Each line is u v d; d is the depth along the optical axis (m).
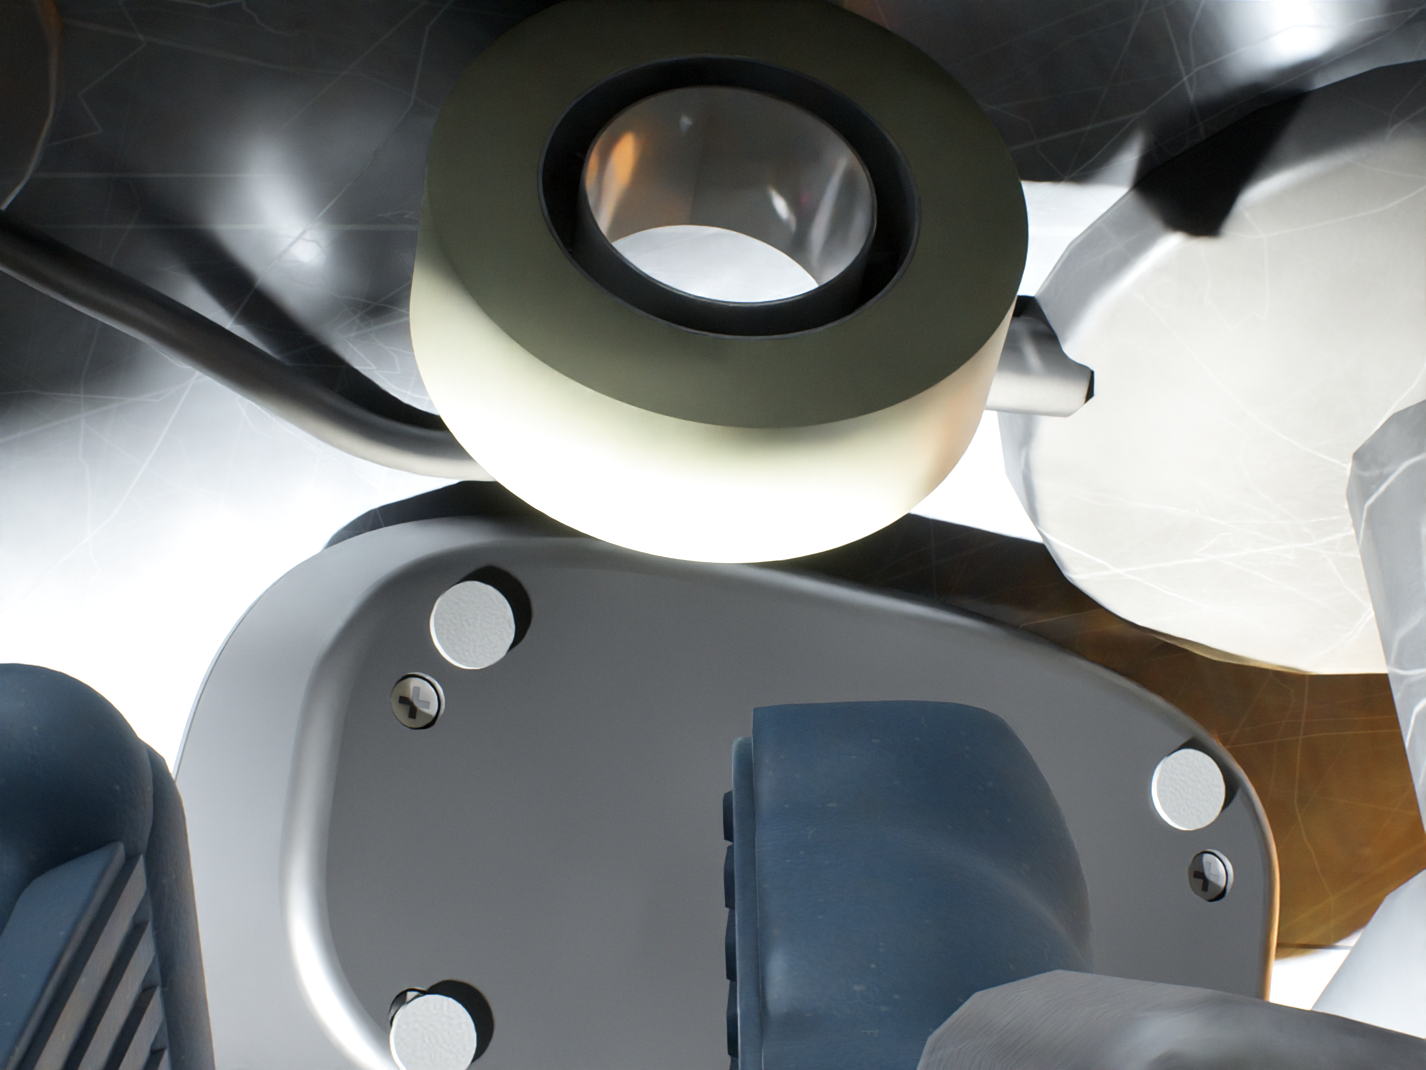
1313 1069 0.060
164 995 0.260
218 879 0.425
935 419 0.363
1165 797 0.455
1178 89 0.405
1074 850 0.258
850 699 0.441
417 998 0.413
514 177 0.367
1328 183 0.405
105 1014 0.247
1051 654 0.453
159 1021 0.259
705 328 0.363
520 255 0.361
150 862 0.256
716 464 0.356
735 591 0.437
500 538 0.430
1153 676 0.486
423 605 0.422
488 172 0.366
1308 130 0.405
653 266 0.418
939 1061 0.076
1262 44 0.401
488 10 0.386
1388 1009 0.348
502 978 0.419
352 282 0.415
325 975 0.411
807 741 0.252
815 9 0.385
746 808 0.250
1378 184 0.405
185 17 0.383
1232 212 0.408
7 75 0.383
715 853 0.431
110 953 0.248
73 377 0.422
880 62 0.382
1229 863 0.458
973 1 0.392
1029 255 0.423
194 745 0.435
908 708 0.258
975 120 0.379
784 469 0.357
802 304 0.363
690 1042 0.426
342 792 0.415
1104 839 0.451
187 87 0.390
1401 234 0.410
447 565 0.424
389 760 0.417
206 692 0.435
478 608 0.423
